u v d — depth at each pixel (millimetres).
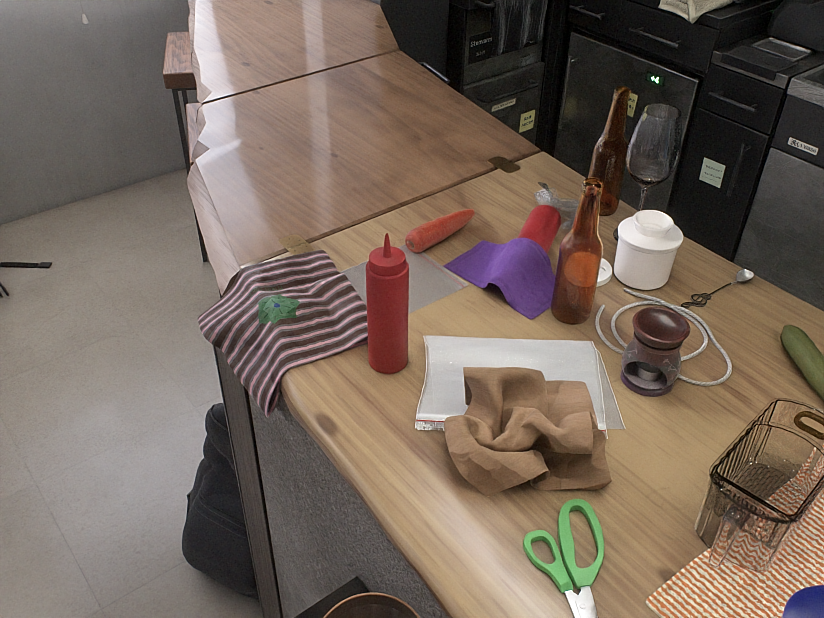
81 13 2910
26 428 2289
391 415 1035
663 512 921
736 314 1207
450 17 2495
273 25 2154
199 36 2083
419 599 1003
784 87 2193
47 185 3149
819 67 2226
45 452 2221
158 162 3394
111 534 2014
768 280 2463
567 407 1030
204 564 1826
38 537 2006
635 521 911
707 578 851
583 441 891
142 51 3116
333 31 2125
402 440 1002
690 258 1321
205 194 1480
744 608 825
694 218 2594
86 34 2957
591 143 2823
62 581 1911
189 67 2511
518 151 1609
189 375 2467
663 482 955
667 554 878
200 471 1861
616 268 1263
